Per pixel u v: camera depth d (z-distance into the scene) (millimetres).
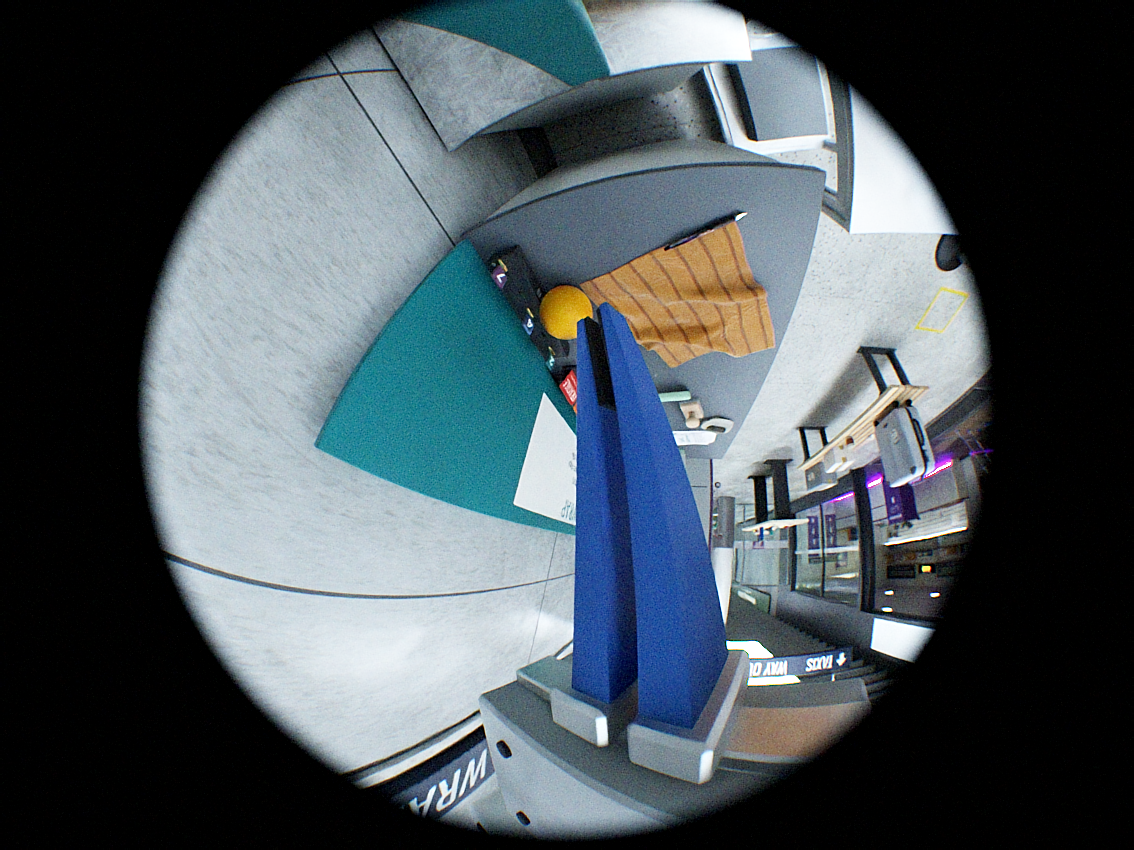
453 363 375
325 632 157
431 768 153
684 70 195
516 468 543
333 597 186
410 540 319
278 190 107
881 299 715
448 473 363
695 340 455
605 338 67
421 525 343
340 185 176
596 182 274
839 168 141
